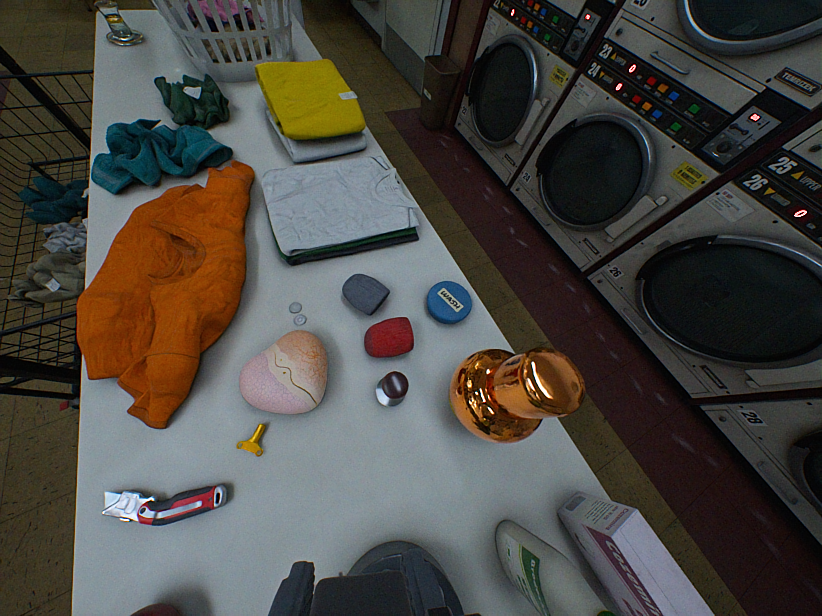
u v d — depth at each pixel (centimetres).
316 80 74.9
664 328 137.4
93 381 44.4
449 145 232.7
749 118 94.3
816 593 111.9
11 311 126.7
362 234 59.7
